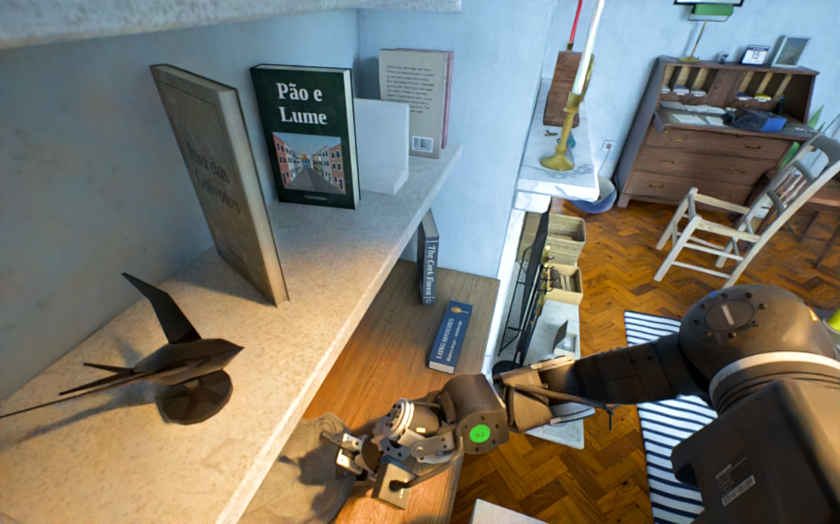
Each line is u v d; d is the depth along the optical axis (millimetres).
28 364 361
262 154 617
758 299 345
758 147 2581
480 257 1089
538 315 1325
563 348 1772
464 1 744
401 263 1159
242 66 538
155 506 278
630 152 3028
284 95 542
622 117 3140
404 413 489
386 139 699
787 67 2533
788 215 1869
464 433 474
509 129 858
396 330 937
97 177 385
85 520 270
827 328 1431
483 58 791
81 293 394
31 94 322
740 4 2533
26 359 359
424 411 507
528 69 777
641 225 2873
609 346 1906
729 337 339
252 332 415
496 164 915
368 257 531
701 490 309
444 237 1087
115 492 285
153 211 453
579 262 2477
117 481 291
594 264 2462
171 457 306
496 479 1387
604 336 1960
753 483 256
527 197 1048
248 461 305
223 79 511
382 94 780
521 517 870
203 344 306
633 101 3051
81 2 129
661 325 2014
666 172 2849
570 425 1529
